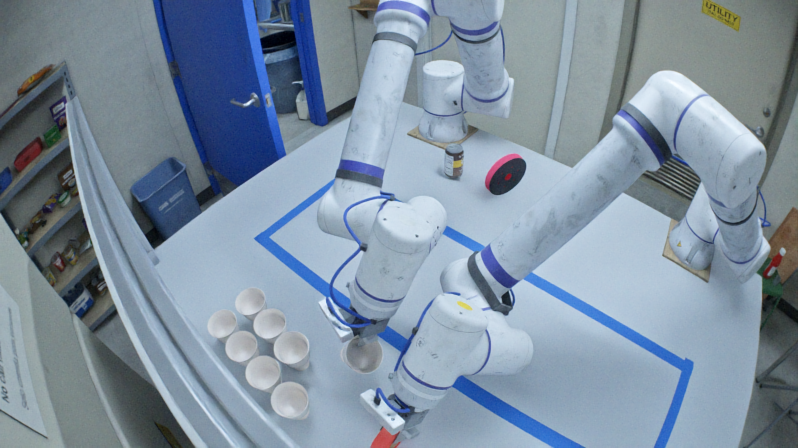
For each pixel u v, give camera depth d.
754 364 0.693
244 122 1.637
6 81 0.906
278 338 0.829
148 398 0.619
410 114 1.665
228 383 0.188
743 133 0.371
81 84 1.397
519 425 0.737
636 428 0.678
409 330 0.931
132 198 2.042
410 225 0.625
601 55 1.793
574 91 2.065
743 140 0.367
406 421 0.629
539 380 0.810
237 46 1.292
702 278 0.944
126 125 1.796
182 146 2.219
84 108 1.487
